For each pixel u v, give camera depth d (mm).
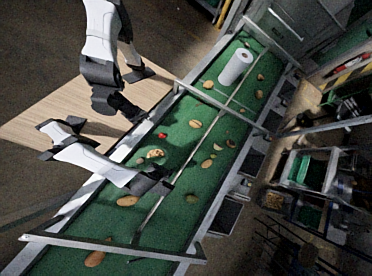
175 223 650
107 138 601
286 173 1836
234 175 759
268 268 1762
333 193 1327
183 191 686
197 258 505
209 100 631
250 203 1799
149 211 615
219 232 676
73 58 1270
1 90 1057
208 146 777
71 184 1137
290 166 1886
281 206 1903
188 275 1383
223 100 865
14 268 411
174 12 1768
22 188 1026
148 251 448
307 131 1723
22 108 1088
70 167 1150
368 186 2883
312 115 2650
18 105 1082
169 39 1685
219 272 1509
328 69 2404
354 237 2378
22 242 987
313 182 1775
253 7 886
